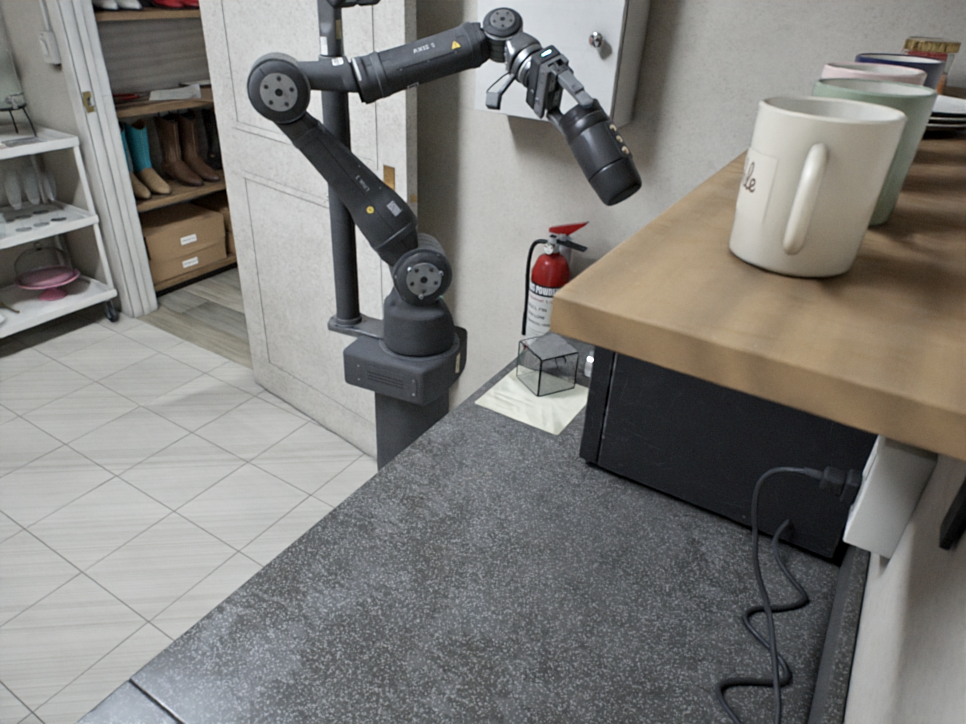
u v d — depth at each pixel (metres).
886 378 0.322
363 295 2.126
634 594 0.820
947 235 0.509
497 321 2.101
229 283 3.698
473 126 1.869
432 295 1.358
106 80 2.859
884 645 0.552
